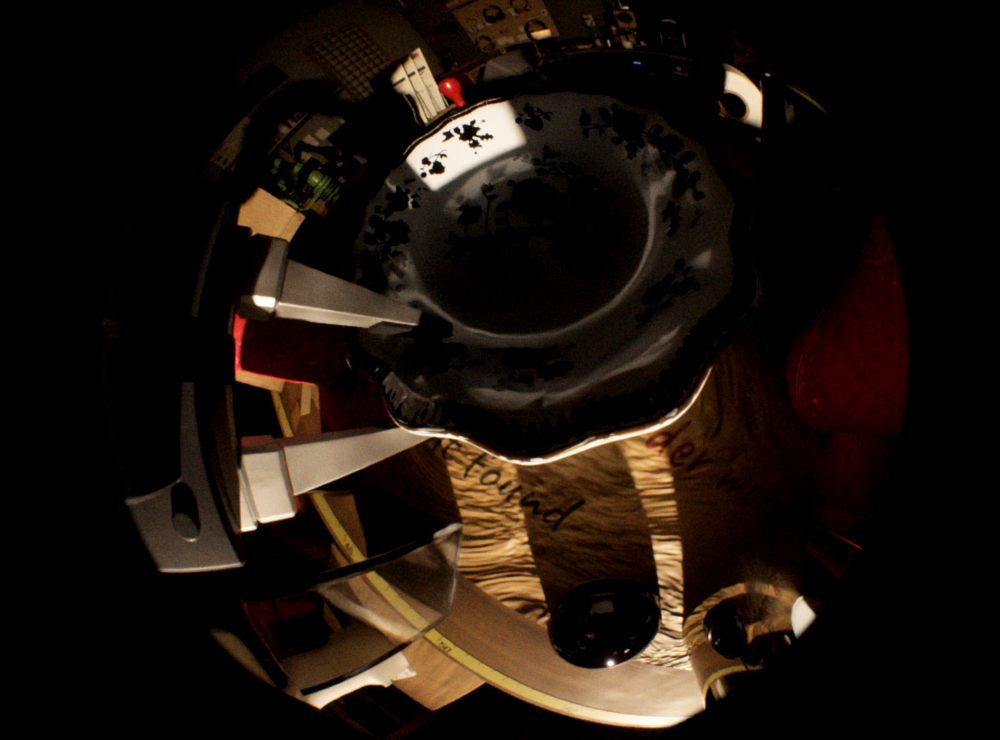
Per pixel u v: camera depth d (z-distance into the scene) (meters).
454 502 0.106
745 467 0.062
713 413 0.075
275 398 0.228
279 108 0.631
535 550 0.086
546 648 0.064
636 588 0.059
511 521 0.094
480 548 0.095
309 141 1.053
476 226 0.139
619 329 0.073
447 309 0.125
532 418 0.056
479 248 0.132
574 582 0.075
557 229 0.116
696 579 0.054
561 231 0.114
